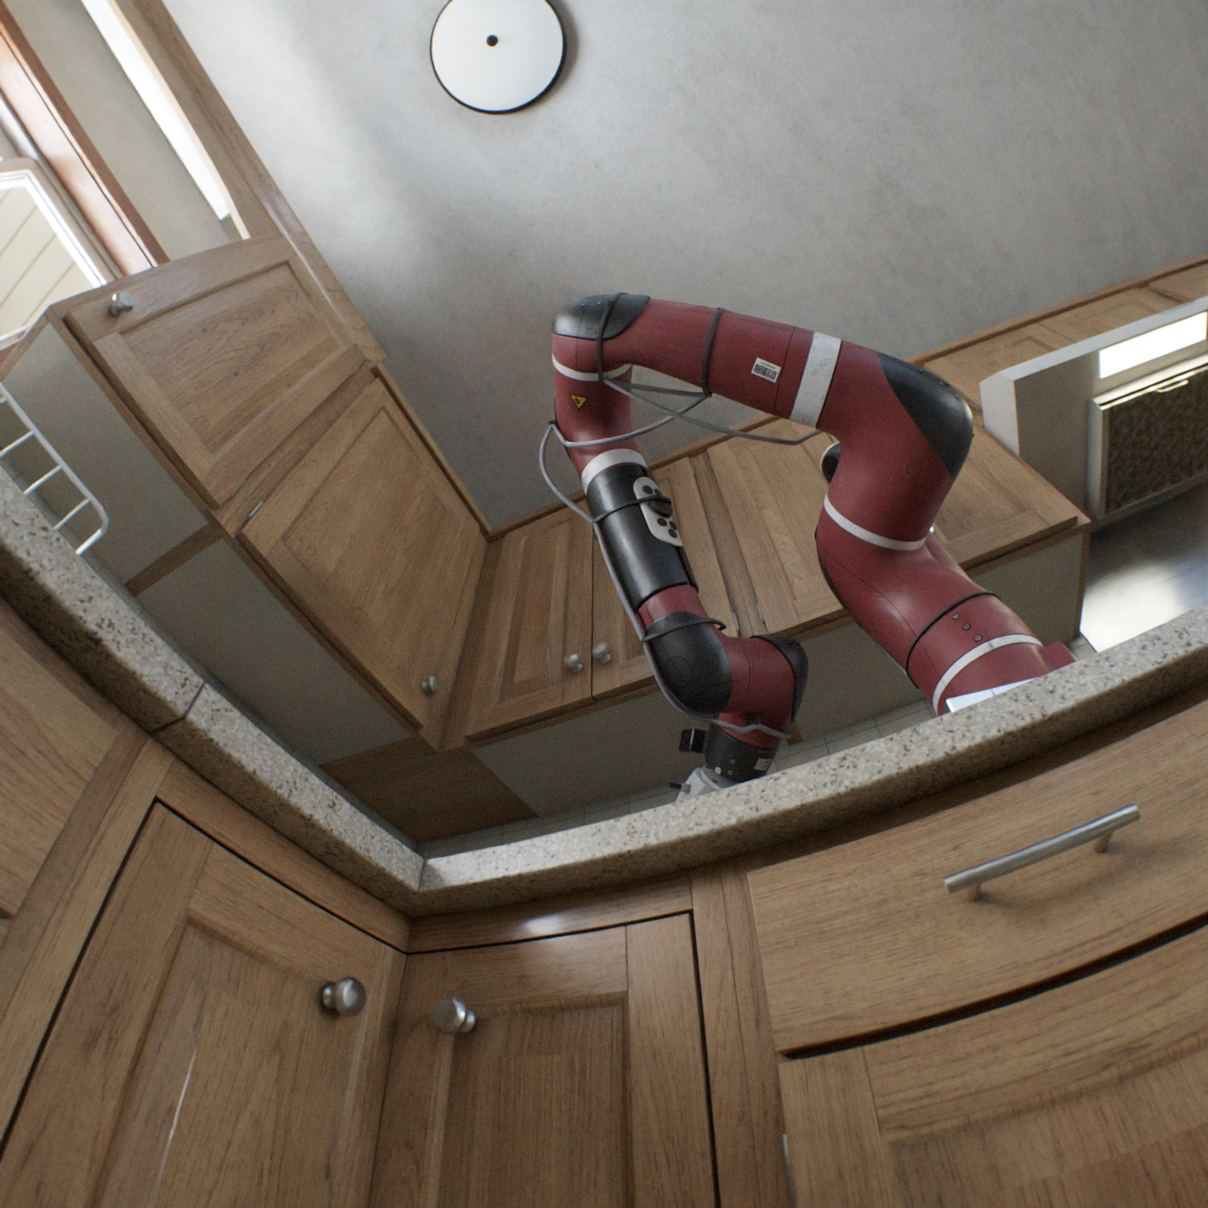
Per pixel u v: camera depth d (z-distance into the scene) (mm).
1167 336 893
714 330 622
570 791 1262
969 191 1395
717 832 447
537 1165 337
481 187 1432
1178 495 1088
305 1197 309
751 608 1089
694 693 604
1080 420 1026
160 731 377
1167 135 1197
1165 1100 200
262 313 1049
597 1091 371
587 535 1509
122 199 1064
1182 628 359
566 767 1207
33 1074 206
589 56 1227
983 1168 225
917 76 1215
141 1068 267
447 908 541
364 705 1091
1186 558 978
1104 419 971
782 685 656
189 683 379
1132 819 288
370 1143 380
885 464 609
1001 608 563
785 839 459
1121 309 1196
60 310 624
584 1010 429
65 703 306
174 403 790
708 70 1247
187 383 818
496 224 1497
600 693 1076
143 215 1143
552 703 1110
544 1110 370
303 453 1090
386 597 1171
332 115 1280
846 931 368
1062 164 1309
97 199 1029
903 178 1392
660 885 482
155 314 778
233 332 953
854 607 707
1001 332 1367
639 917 467
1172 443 997
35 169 930
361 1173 356
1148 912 273
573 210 1479
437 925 542
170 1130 257
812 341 614
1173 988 236
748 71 1244
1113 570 1062
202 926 356
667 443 1920
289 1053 365
